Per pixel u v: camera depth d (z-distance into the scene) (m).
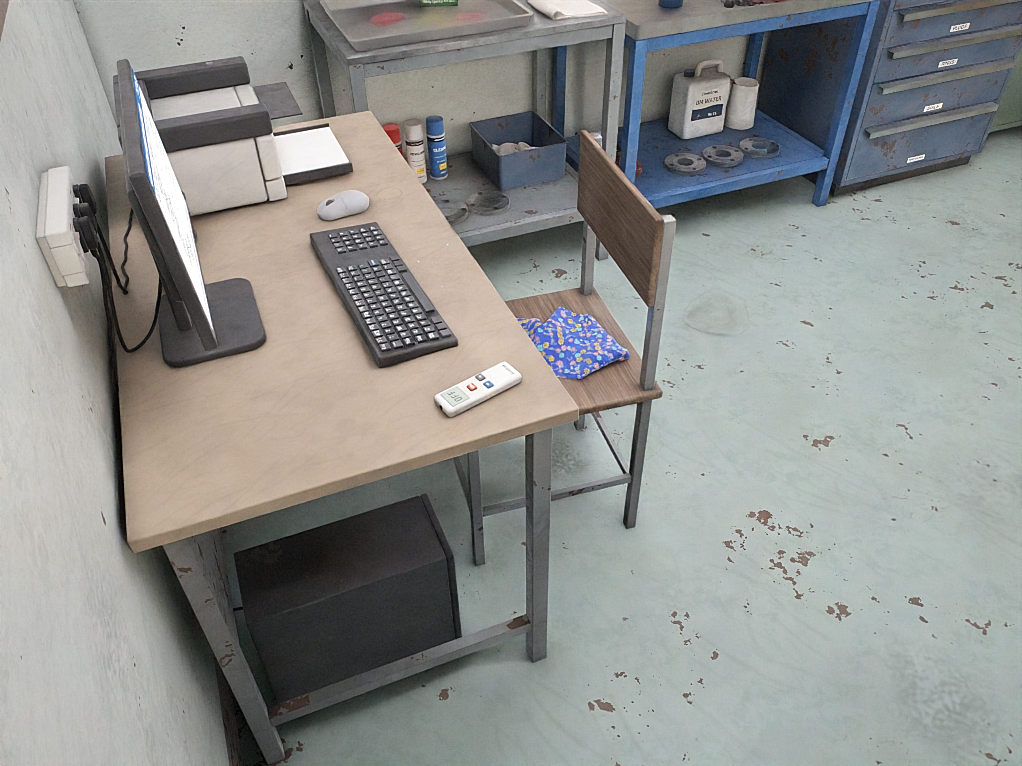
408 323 1.377
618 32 2.404
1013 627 1.774
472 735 1.620
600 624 1.803
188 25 2.517
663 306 1.564
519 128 3.078
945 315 2.630
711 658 1.735
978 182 3.300
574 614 1.824
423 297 1.435
